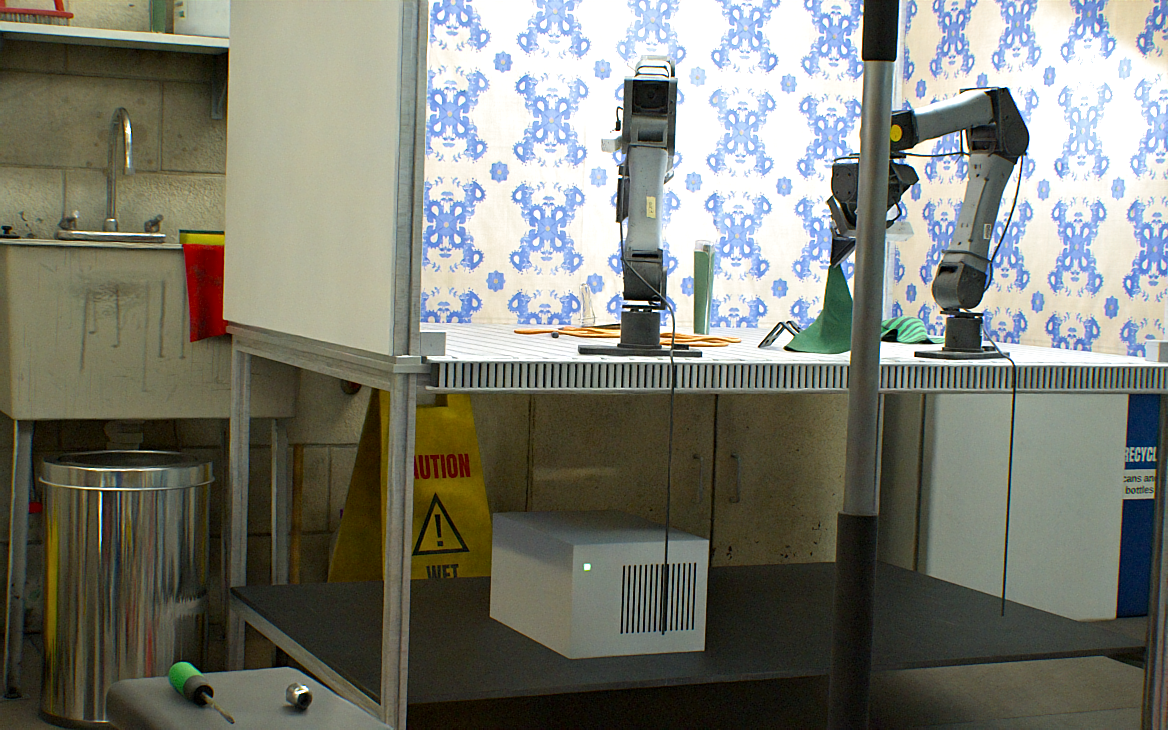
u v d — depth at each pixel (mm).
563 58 3839
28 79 4084
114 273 3580
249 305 3416
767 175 4050
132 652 3397
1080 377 3169
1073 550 4504
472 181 3780
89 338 3577
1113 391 3246
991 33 3837
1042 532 4462
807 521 4357
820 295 4127
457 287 3785
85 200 4154
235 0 3519
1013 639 3373
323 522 4435
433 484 3990
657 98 3085
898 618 3528
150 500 3389
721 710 3720
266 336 3332
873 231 2023
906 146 3062
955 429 4337
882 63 2011
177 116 4222
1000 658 3230
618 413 4136
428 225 3750
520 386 2760
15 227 4097
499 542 3365
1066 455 4473
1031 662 4262
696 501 4211
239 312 3482
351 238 2865
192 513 3454
